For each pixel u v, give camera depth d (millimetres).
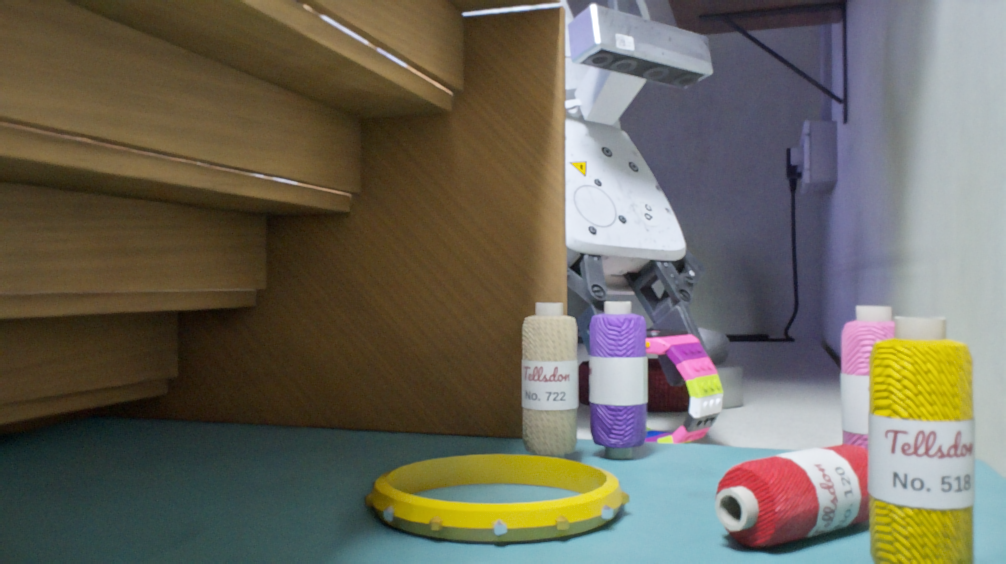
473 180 352
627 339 299
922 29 516
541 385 287
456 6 344
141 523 225
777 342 1329
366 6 268
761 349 1191
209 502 246
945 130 450
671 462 300
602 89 515
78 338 337
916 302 541
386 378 363
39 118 205
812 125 1180
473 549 202
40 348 319
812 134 1180
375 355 364
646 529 219
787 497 196
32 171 229
